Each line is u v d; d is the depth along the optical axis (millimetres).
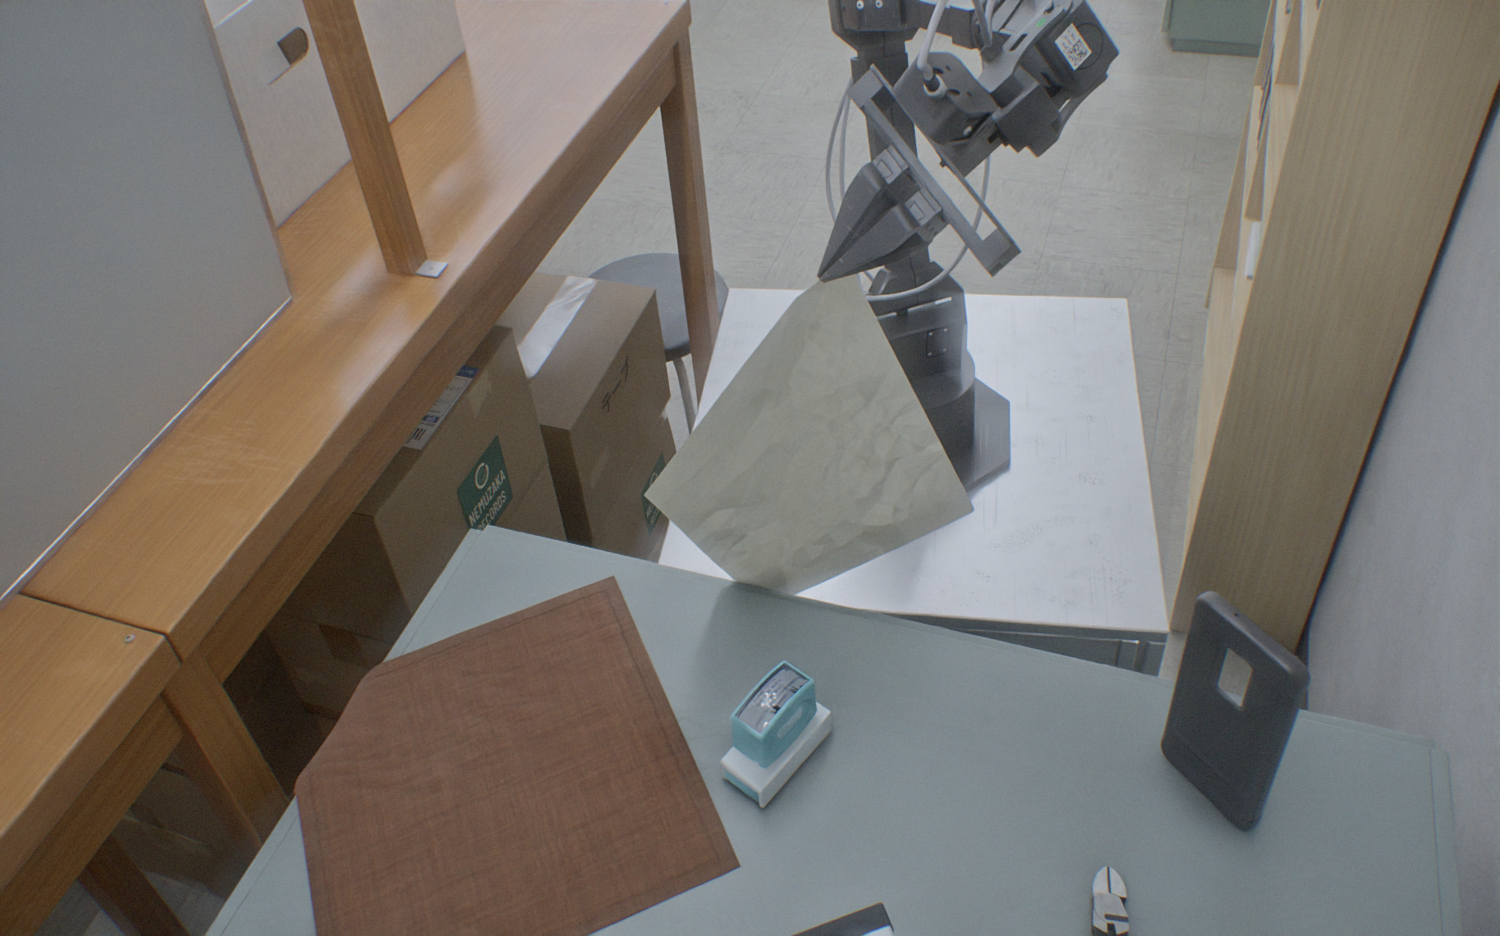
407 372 1089
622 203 3089
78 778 799
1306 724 872
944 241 2849
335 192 1278
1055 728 887
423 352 1108
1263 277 1538
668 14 1527
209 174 994
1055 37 744
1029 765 867
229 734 943
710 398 1341
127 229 923
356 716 943
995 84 742
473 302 1199
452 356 1179
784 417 908
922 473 989
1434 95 1331
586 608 1002
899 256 813
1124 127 3151
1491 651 1041
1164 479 2243
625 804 868
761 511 972
